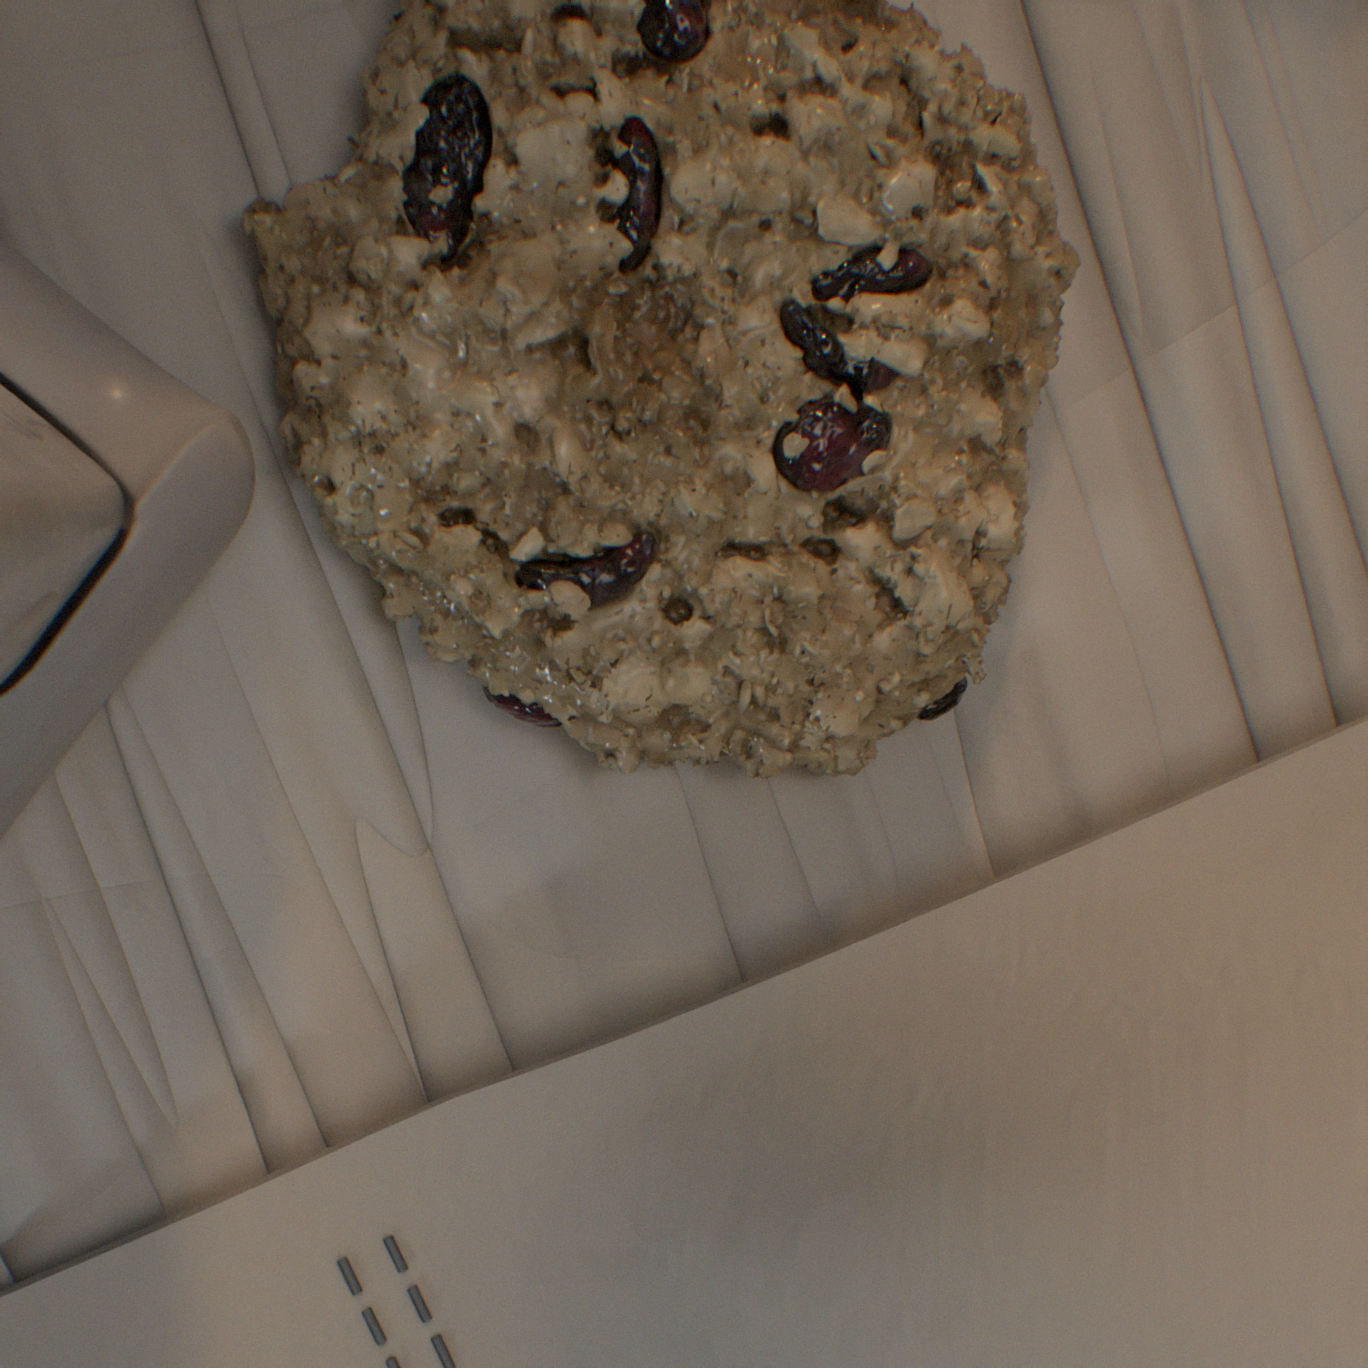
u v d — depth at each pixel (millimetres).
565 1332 195
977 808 216
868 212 191
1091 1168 178
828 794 211
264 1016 200
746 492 191
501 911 205
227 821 197
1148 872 202
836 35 191
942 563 196
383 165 184
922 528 196
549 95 182
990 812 216
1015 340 198
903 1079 190
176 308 190
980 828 216
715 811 209
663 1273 184
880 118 190
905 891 215
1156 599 218
